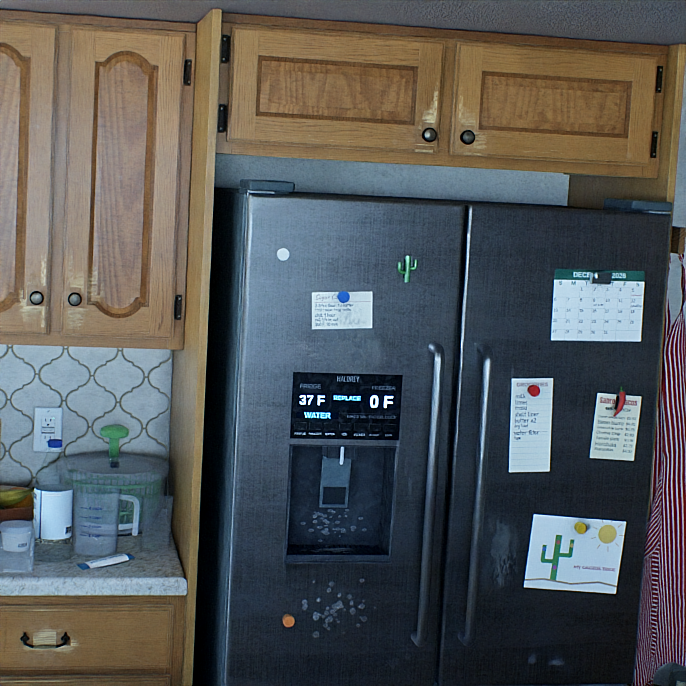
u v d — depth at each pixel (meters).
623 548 3.197
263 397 3.006
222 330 3.328
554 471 3.145
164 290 3.440
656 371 3.160
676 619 3.464
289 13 3.087
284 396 3.014
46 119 3.341
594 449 3.155
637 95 3.289
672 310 4.031
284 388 3.012
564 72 3.251
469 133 3.198
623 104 3.292
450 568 3.128
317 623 3.088
